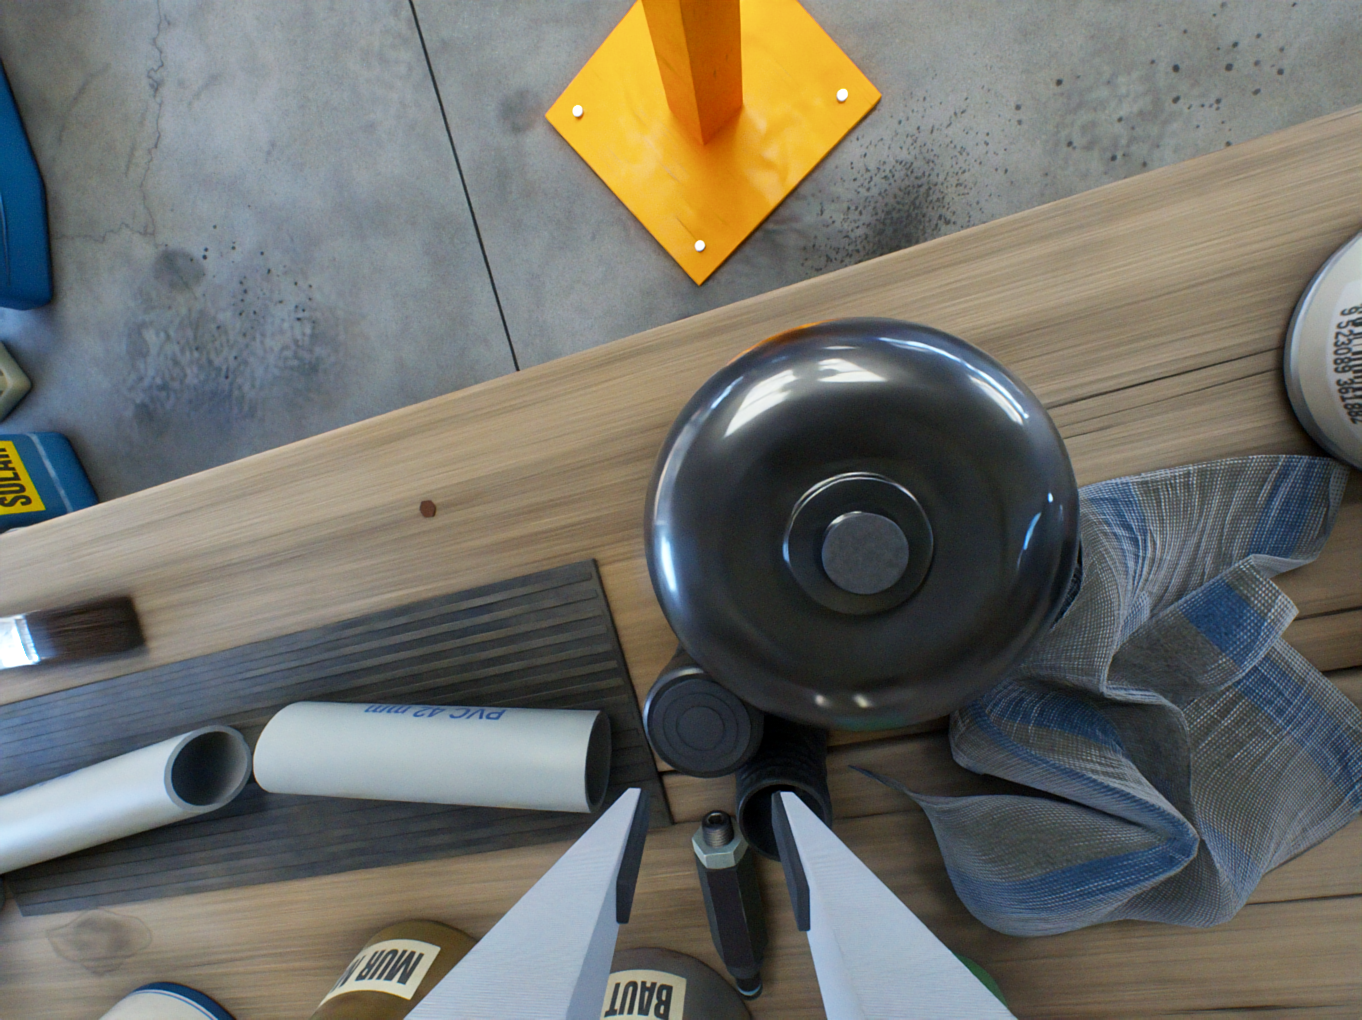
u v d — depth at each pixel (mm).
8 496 1178
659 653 249
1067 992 245
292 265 1161
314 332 1178
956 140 934
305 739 241
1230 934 230
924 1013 54
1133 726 201
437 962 273
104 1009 350
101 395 1289
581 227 1055
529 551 251
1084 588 180
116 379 1275
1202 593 183
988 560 128
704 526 136
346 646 271
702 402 140
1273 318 192
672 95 918
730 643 141
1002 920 208
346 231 1130
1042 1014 249
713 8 707
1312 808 211
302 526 268
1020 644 132
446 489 253
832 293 213
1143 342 200
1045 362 206
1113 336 201
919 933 66
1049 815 195
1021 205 934
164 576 286
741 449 132
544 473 244
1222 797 209
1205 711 210
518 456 245
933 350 126
